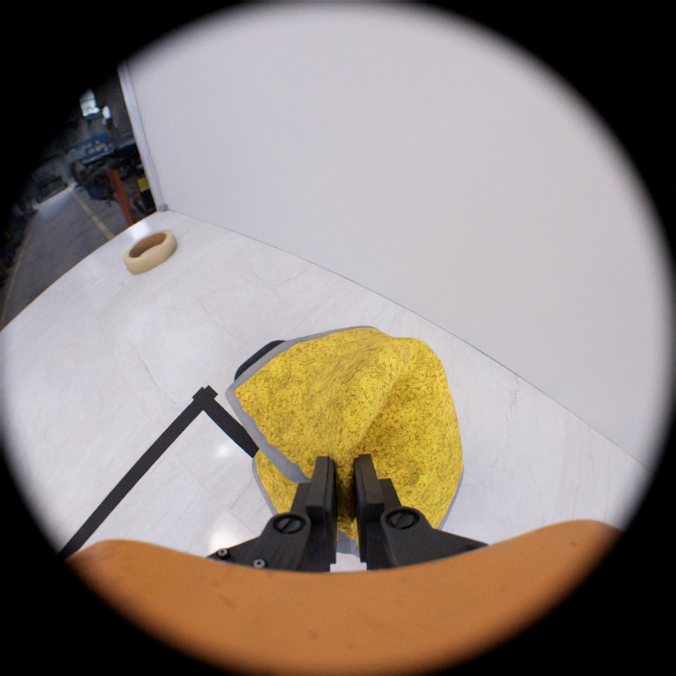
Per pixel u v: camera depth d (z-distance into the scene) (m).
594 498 0.130
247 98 0.174
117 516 0.117
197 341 0.234
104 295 0.274
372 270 0.270
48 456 0.126
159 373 0.207
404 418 0.150
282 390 0.162
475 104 0.096
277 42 0.112
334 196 0.227
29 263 1.835
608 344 0.130
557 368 0.185
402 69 0.101
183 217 0.425
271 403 0.157
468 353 0.244
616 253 0.092
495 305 0.200
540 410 0.201
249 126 0.204
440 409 0.149
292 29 0.099
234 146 0.237
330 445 0.102
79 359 0.203
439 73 0.091
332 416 0.107
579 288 0.130
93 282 0.295
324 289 0.289
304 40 0.105
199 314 0.257
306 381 0.162
